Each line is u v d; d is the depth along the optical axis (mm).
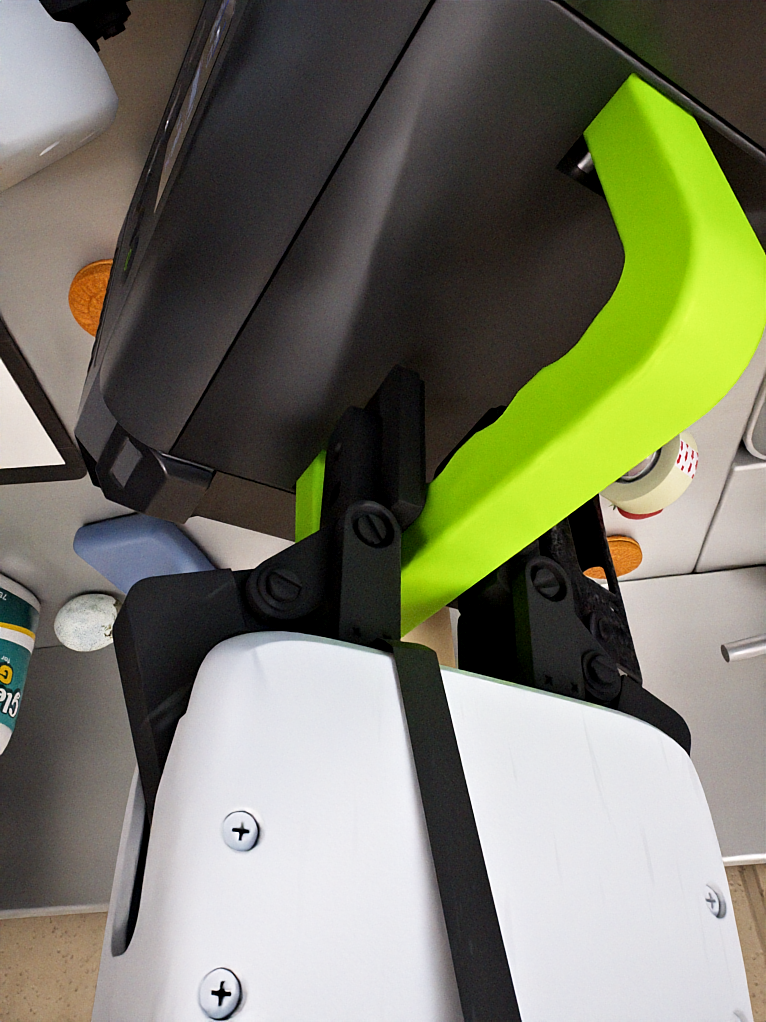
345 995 93
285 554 142
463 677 130
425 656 128
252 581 136
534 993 103
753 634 549
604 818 125
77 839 546
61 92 139
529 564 161
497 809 116
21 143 125
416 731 117
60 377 390
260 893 96
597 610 392
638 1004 109
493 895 108
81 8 163
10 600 538
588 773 129
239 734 107
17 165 136
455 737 120
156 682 121
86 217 316
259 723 109
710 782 499
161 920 95
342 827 105
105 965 111
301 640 120
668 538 542
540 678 146
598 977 108
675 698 533
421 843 108
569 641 155
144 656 122
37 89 129
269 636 120
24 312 355
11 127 120
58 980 517
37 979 520
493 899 105
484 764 120
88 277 326
